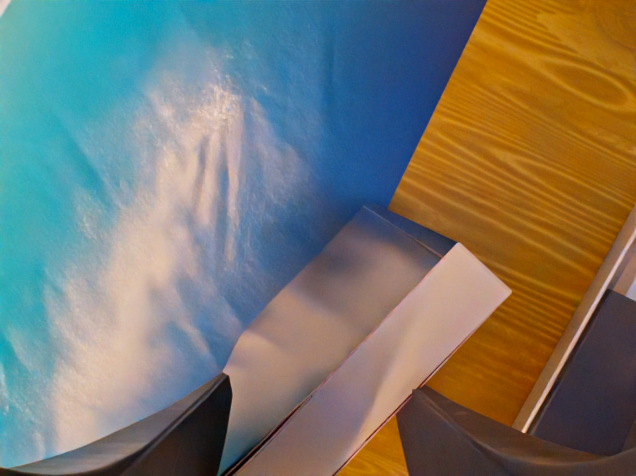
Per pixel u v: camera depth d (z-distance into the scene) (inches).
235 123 12.34
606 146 12.54
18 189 12.54
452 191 12.68
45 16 11.92
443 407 3.93
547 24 12.08
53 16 11.92
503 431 3.30
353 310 5.68
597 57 12.21
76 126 12.31
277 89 12.22
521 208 12.76
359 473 13.84
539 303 13.15
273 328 9.24
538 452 2.77
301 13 11.96
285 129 12.37
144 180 12.53
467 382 13.46
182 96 12.23
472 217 12.78
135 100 12.23
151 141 12.39
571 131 12.47
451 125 12.43
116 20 11.95
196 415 4.07
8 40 11.99
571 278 13.05
